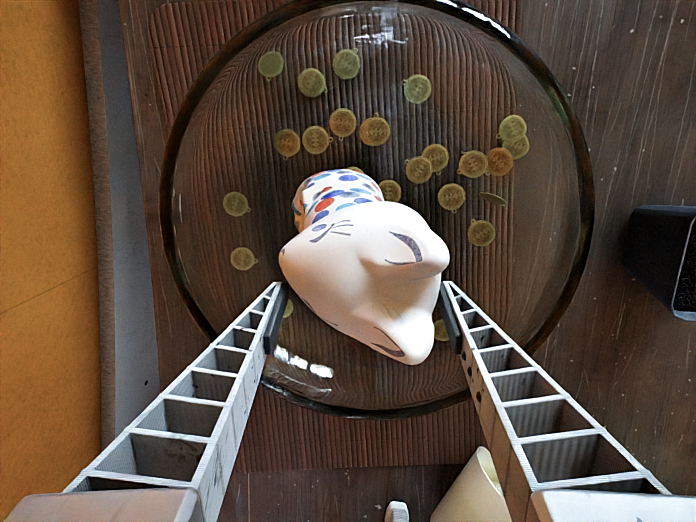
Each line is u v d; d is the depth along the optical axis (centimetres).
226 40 39.4
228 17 38.9
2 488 42.8
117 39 48.2
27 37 39.4
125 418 59.3
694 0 38.0
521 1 38.0
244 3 38.6
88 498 7.5
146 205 43.6
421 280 13.6
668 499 7.4
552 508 7.2
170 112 41.1
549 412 9.9
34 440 46.0
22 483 45.3
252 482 51.6
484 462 48.6
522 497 8.1
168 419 10.2
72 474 53.3
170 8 38.9
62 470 51.3
